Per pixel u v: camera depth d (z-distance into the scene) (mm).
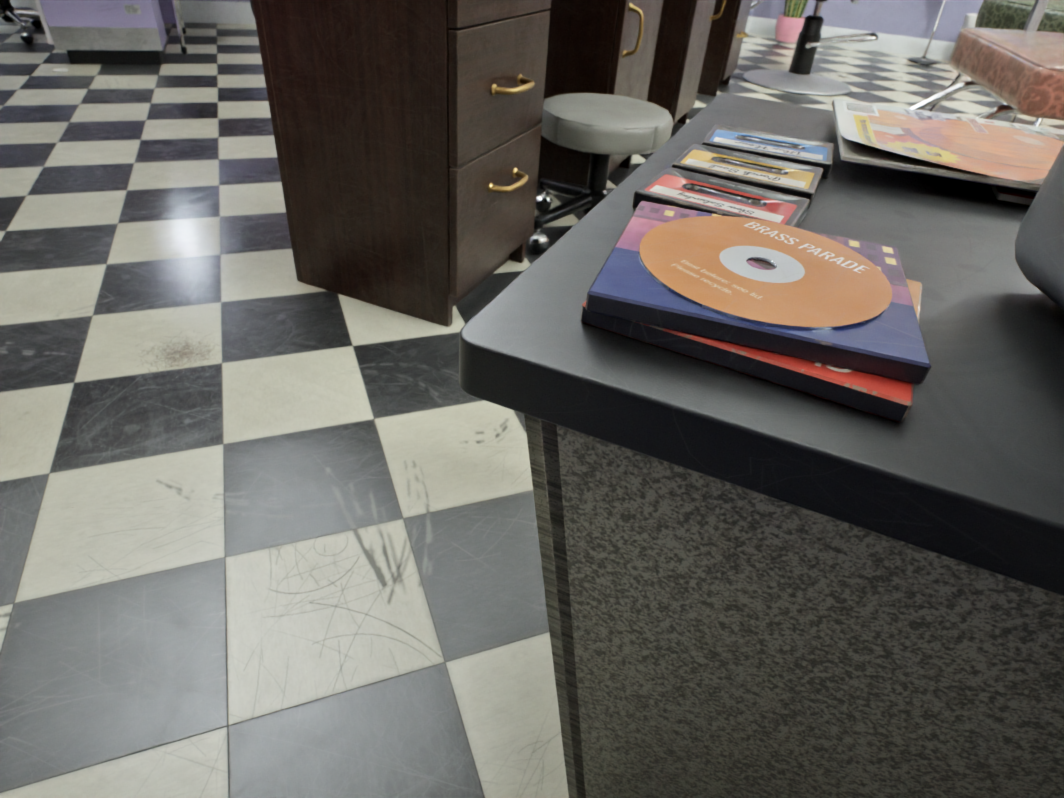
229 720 705
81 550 865
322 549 893
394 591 848
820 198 475
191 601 816
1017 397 286
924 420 268
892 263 339
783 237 353
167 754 674
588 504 358
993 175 484
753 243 344
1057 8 2328
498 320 308
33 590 813
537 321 309
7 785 641
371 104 1166
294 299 1419
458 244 1254
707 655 395
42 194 1769
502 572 883
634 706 469
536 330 303
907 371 266
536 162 1477
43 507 918
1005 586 275
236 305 1383
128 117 2358
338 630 798
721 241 343
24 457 992
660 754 496
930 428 264
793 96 3407
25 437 1026
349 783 664
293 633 791
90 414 1079
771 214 408
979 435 262
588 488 350
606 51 1775
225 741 688
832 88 3523
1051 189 334
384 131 1185
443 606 835
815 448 249
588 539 376
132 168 1965
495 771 682
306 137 1263
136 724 695
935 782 375
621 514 351
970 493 234
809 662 358
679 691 432
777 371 277
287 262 1553
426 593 849
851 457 246
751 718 415
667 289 299
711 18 2542
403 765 681
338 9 1098
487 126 1218
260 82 2886
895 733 364
